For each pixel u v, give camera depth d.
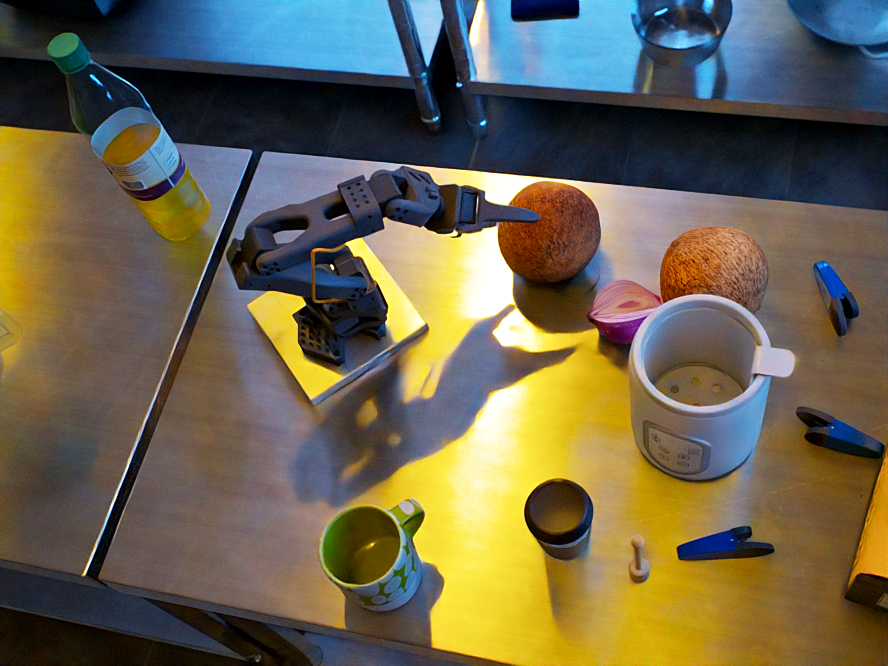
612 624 1.035
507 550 1.085
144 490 1.179
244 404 1.210
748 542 1.018
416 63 2.165
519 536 1.090
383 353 1.197
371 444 1.163
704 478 1.061
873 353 1.123
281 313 1.240
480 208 1.074
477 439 1.146
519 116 2.369
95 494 1.186
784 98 2.034
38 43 2.418
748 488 1.076
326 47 2.277
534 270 1.154
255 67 2.293
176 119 2.521
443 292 1.238
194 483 1.174
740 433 0.983
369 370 1.205
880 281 1.160
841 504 1.055
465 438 1.149
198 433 1.202
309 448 1.172
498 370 1.181
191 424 1.208
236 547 1.131
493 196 1.290
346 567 1.086
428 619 1.065
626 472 1.104
